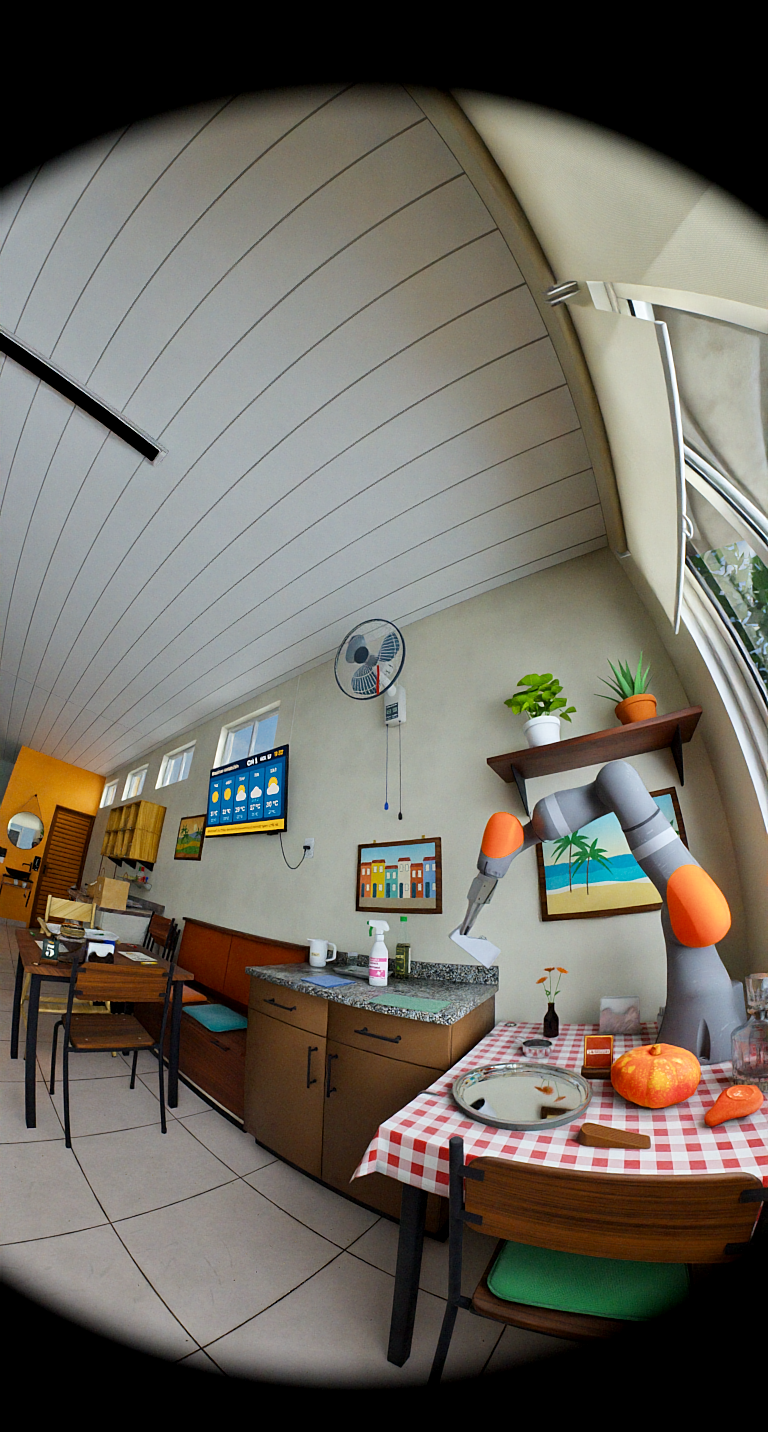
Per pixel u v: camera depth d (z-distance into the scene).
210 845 2.660
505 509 1.451
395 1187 0.630
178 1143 0.886
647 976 0.854
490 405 1.033
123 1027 1.182
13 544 1.483
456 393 1.009
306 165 0.318
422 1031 0.852
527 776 1.384
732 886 0.790
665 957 0.844
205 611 2.143
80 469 1.193
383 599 2.044
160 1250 0.364
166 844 3.159
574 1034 0.799
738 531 0.486
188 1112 1.129
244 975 1.833
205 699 3.143
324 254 0.583
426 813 1.650
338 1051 0.962
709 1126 0.251
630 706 1.068
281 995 1.190
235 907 2.207
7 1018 1.374
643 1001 0.824
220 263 0.576
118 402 0.961
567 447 1.126
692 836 0.937
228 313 0.737
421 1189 0.381
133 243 0.447
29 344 0.635
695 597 0.877
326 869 1.876
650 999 0.813
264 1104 1.005
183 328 0.759
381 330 0.819
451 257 0.573
